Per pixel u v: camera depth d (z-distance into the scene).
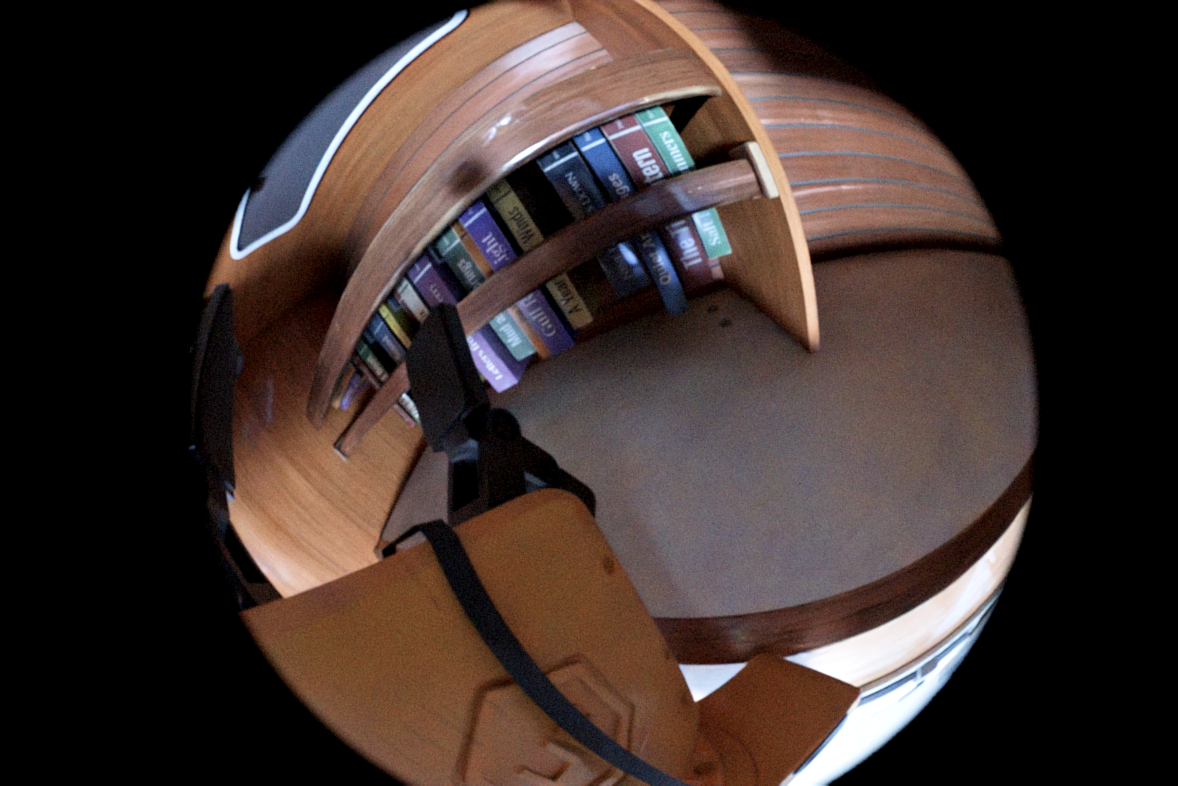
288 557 0.150
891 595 0.061
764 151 0.103
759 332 0.285
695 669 0.104
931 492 0.076
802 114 0.133
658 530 0.179
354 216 0.248
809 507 0.133
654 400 0.290
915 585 0.051
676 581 0.145
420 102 0.104
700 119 0.133
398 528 0.375
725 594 0.124
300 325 0.280
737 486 0.173
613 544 0.187
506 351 0.285
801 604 0.095
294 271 0.183
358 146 0.096
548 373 0.504
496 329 0.268
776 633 0.090
